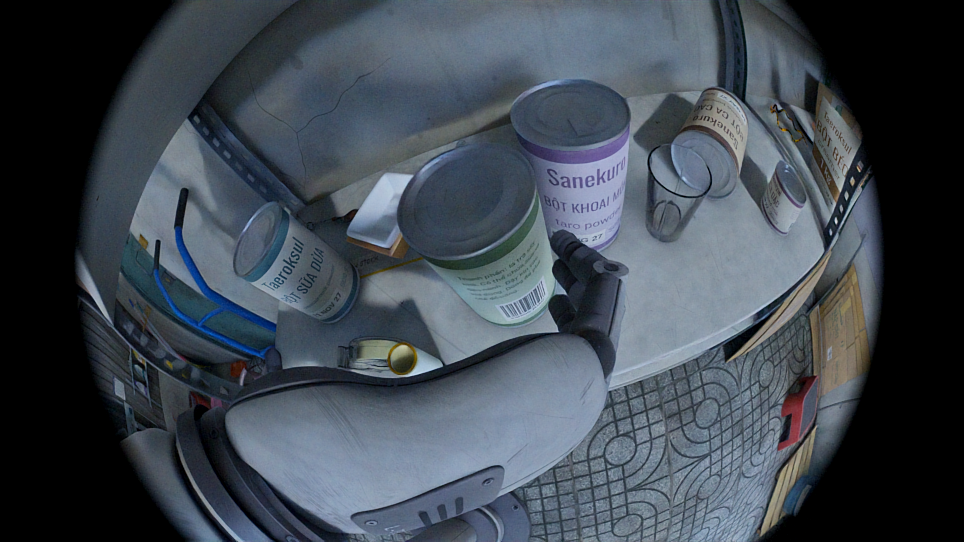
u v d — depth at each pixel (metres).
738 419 0.731
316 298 0.346
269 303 0.959
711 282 0.269
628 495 0.784
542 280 0.264
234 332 1.277
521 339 0.078
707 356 0.933
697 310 0.263
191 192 0.434
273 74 0.316
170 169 0.339
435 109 0.464
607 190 0.242
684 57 0.361
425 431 0.055
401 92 0.423
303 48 0.300
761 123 0.335
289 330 0.422
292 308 0.441
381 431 0.050
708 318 0.254
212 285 0.782
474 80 0.425
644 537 0.619
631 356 0.270
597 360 0.078
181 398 1.344
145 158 0.079
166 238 0.503
